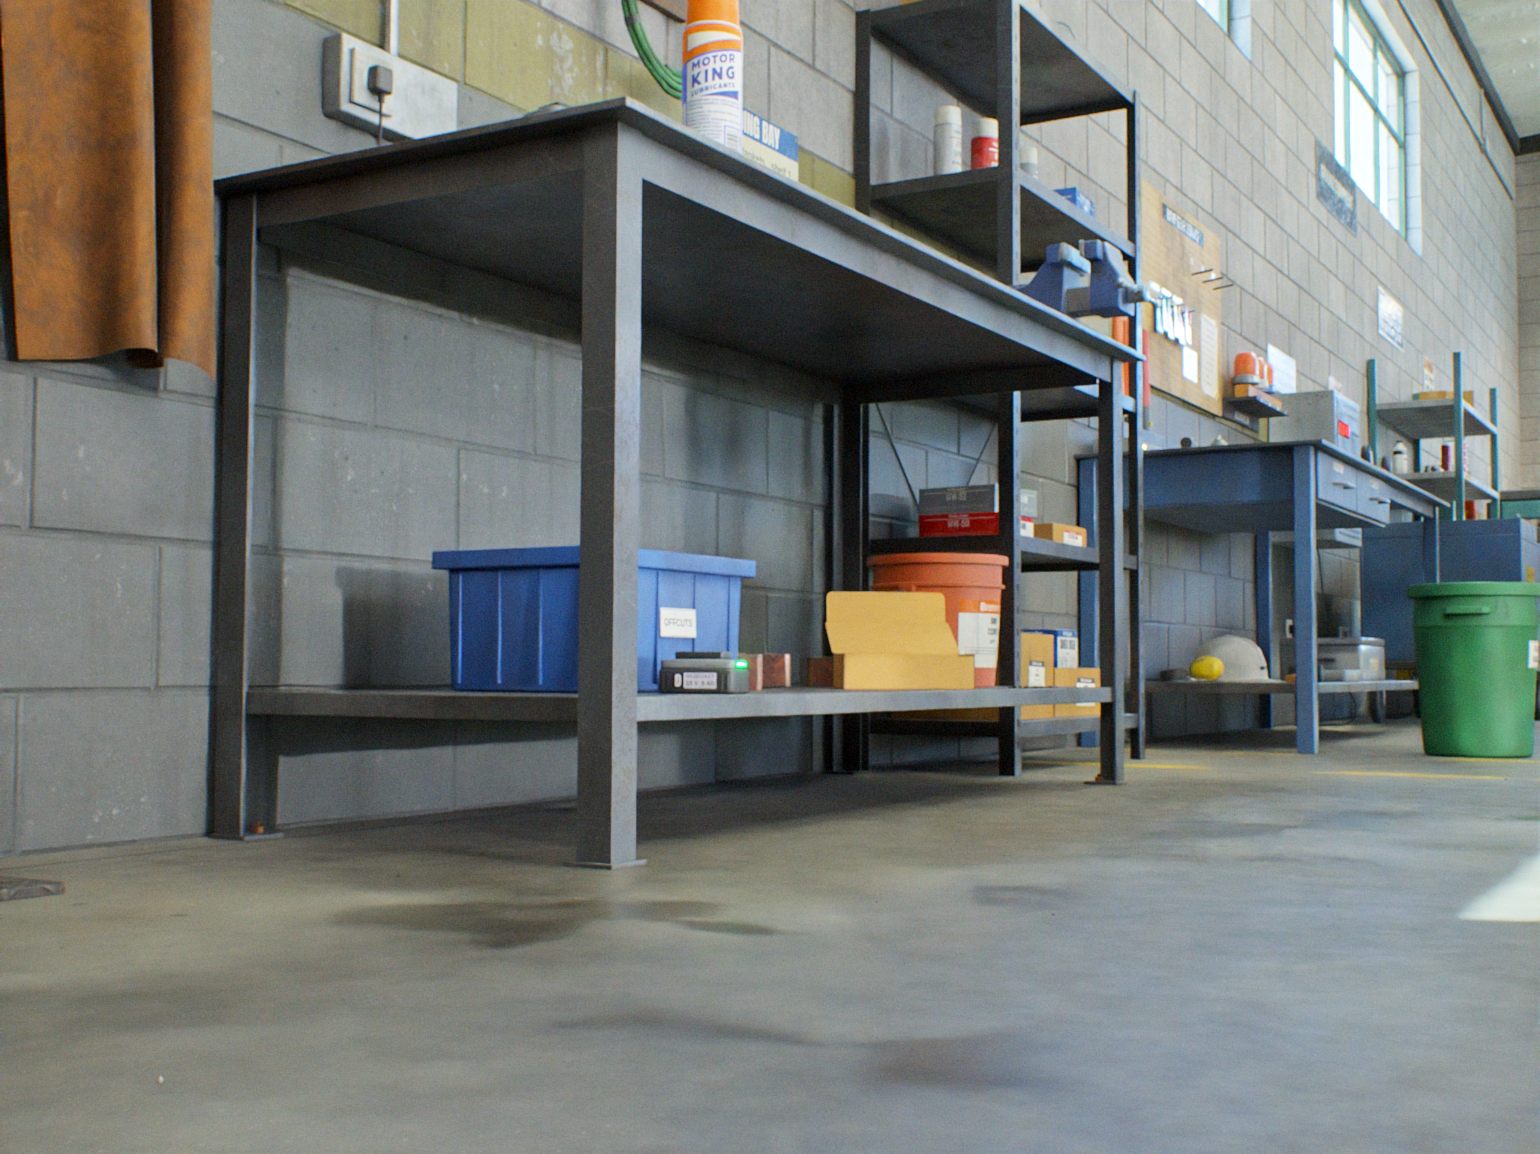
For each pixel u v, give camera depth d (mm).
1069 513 5249
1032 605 4971
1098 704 4470
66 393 2172
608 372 2035
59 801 2152
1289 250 7728
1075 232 4427
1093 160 5510
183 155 2198
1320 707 8041
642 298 3031
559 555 2323
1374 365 9113
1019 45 4254
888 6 4245
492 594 2397
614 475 2024
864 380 3879
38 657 2130
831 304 3073
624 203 2054
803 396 3772
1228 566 6751
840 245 2542
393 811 2667
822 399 3840
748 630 3598
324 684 2547
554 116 2045
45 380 2146
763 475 3668
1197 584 6385
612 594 2017
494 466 2896
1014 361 3631
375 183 2252
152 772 2275
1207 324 6502
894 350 3513
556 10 3075
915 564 3430
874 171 4156
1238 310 6967
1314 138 8212
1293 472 5016
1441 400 8933
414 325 2734
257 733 2433
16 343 2113
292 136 2516
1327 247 8396
